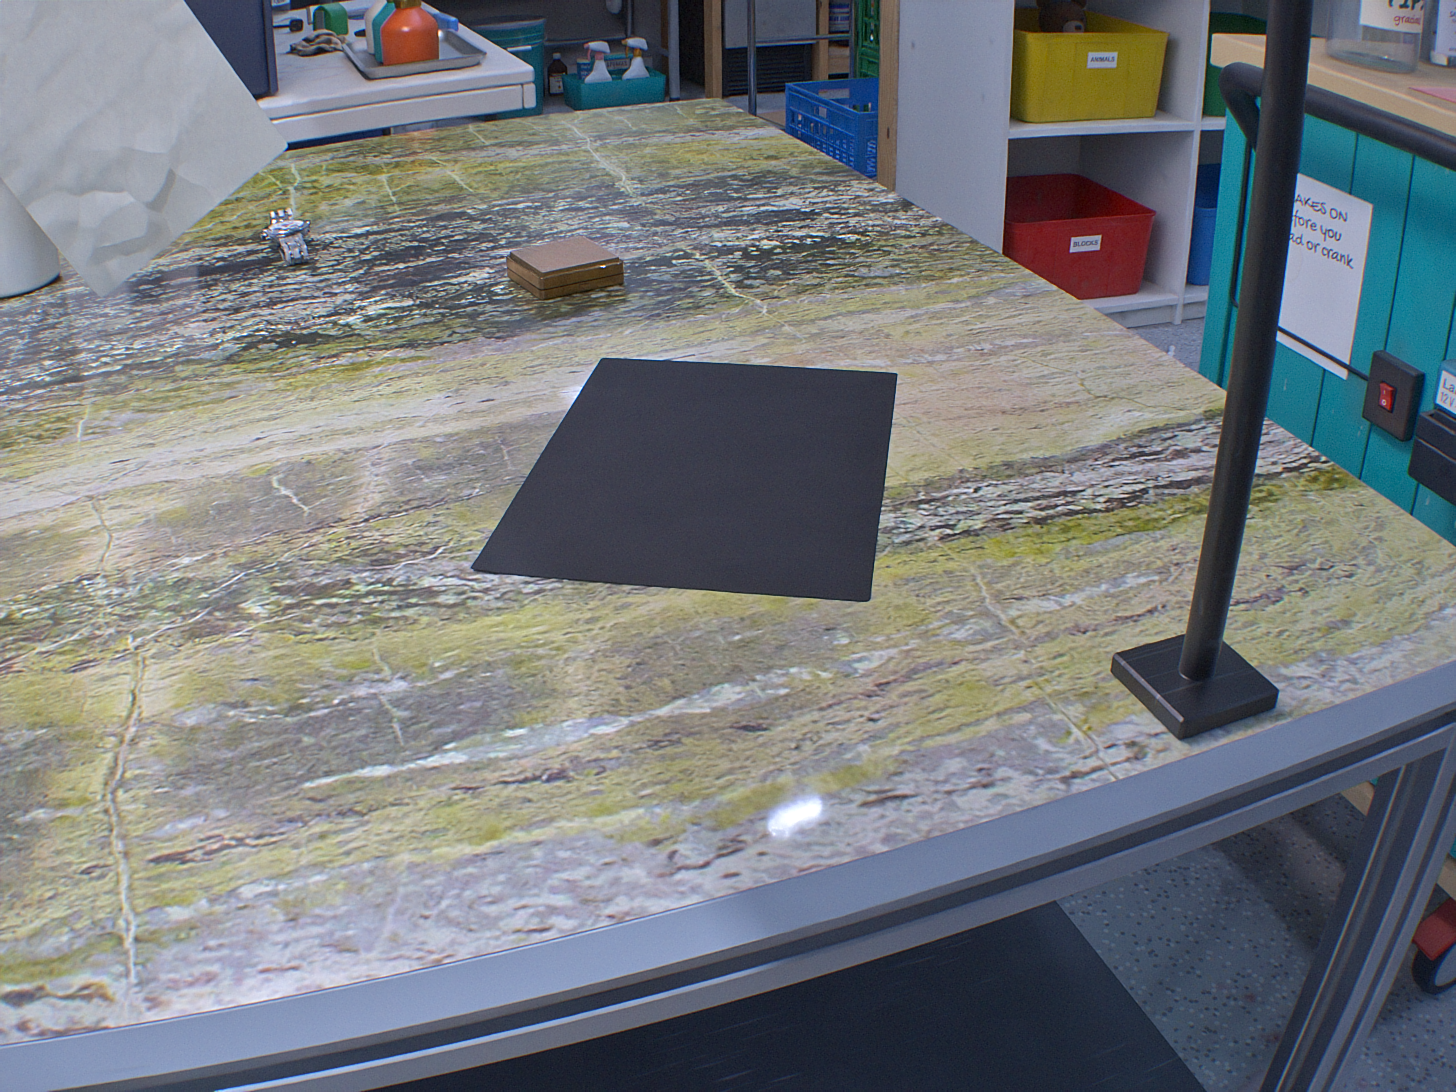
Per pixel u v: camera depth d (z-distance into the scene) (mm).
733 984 562
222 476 828
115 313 1106
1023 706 621
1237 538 576
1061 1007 1079
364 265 1182
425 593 708
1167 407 907
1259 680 613
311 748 594
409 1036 525
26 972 464
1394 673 634
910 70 2953
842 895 543
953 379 944
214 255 1235
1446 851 763
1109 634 670
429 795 568
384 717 615
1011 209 3213
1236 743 595
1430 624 671
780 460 835
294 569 729
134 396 944
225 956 481
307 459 846
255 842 539
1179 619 681
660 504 788
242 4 1807
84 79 1000
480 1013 518
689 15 5373
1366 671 636
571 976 511
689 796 570
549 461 837
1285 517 774
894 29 2963
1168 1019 1343
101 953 477
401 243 1235
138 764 580
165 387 956
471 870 529
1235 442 554
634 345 999
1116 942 1447
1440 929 1265
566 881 525
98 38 989
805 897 536
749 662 654
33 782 565
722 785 576
